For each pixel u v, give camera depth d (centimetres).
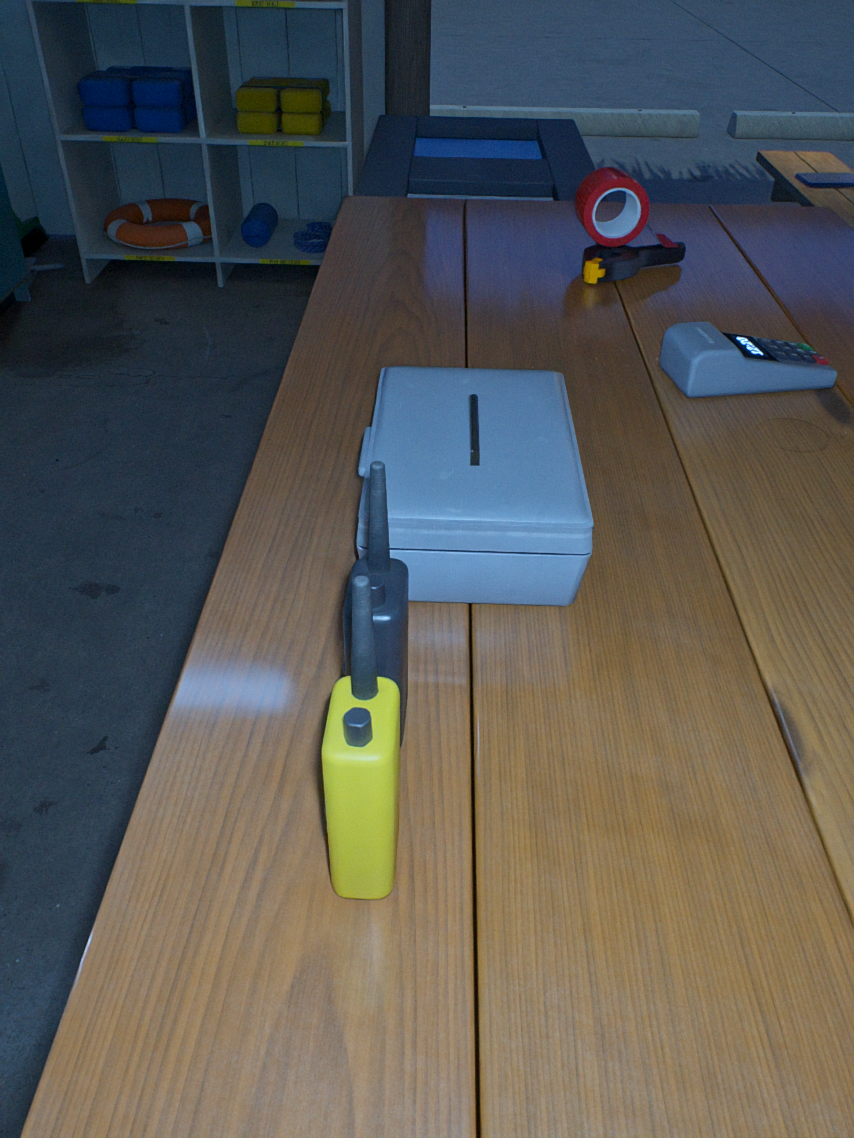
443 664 63.7
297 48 361.0
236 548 74.0
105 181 380.4
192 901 48.9
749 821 53.5
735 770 56.5
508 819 53.4
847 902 49.8
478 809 54.0
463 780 55.6
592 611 68.4
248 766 56.2
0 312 339.8
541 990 45.3
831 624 67.7
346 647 51.9
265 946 47.0
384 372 81.8
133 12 355.5
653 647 65.3
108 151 382.8
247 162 387.1
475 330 109.1
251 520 77.2
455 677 62.7
